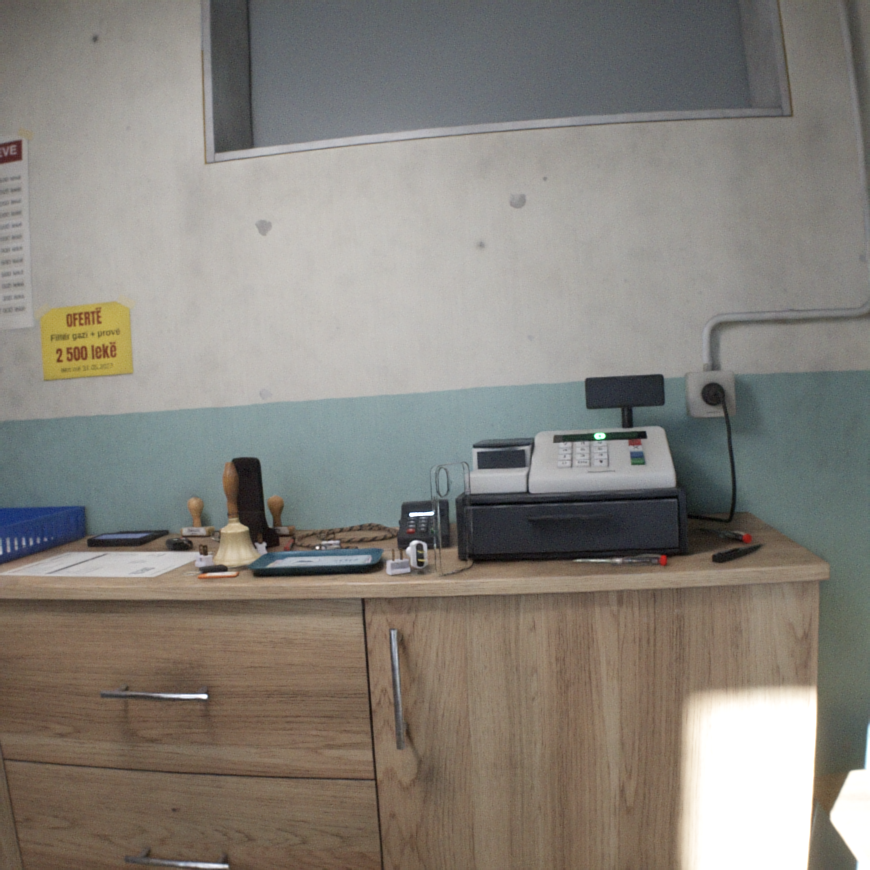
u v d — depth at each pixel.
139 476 1.766
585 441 1.408
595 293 1.608
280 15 1.920
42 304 1.774
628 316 1.602
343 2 1.896
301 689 1.230
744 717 1.141
